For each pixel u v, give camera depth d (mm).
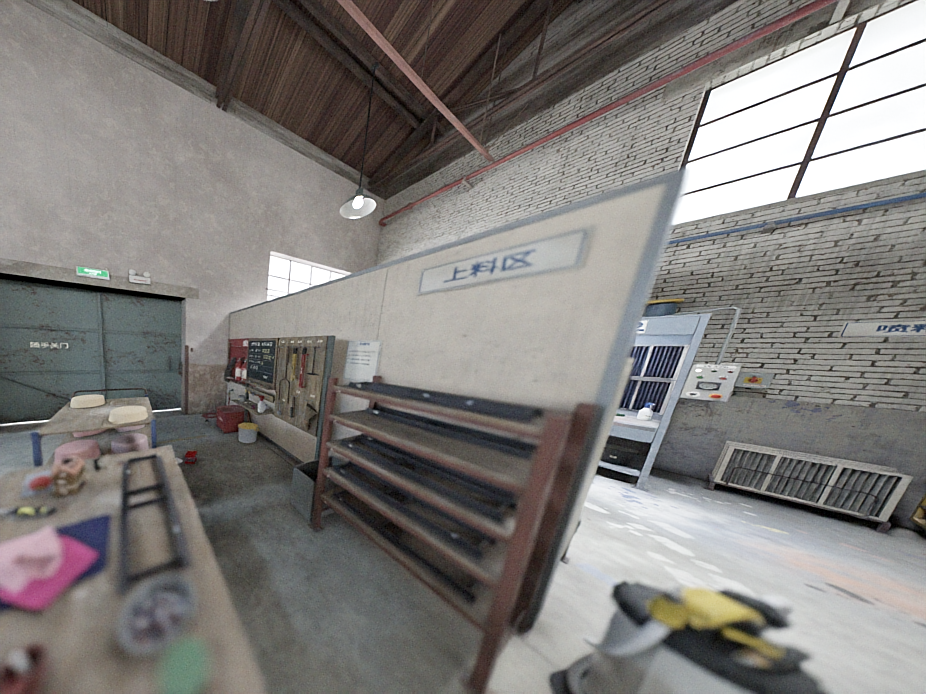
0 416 3238
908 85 1826
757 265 2208
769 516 1878
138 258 3307
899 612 1166
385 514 1123
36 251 2803
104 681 411
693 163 2526
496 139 3507
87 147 2850
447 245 1270
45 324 3288
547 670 900
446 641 980
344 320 1903
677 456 2557
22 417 3352
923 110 1793
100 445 1730
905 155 1838
